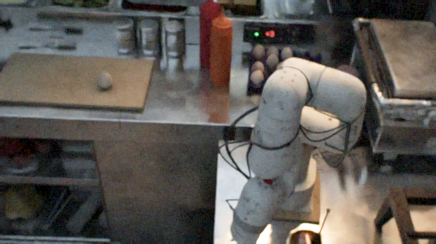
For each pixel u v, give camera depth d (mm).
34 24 1781
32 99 1537
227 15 1787
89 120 1516
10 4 1748
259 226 1010
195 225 1888
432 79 1349
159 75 1692
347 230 1267
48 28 1792
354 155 1465
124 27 1708
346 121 970
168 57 1771
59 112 1526
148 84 1633
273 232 1248
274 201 981
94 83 1613
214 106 1593
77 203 2138
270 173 943
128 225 1885
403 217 1133
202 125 1533
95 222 2073
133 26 1789
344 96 929
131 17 1765
